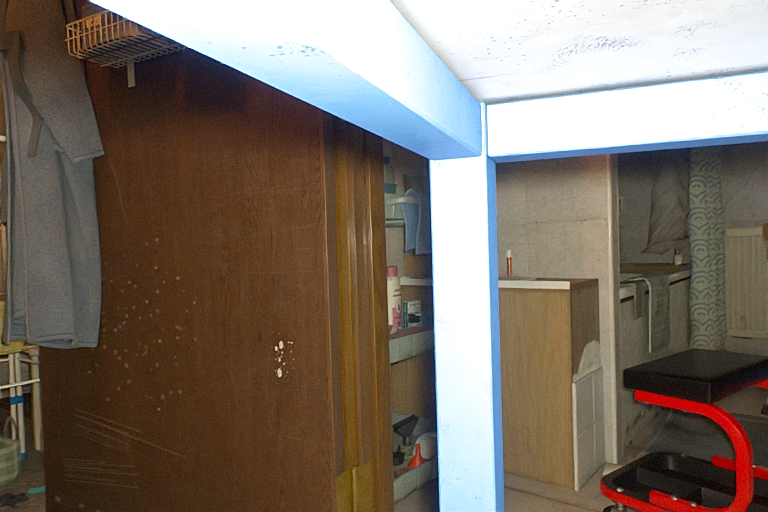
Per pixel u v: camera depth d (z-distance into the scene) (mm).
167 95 1271
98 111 1395
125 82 1340
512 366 1728
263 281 1153
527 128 354
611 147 341
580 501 1558
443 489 380
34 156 1277
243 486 1204
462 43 256
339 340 1102
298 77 178
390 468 1218
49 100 1279
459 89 303
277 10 130
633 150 357
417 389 1950
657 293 2177
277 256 1132
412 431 1791
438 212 373
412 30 225
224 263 1205
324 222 1071
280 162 1118
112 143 1374
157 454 1338
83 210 1358
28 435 2280
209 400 1245
